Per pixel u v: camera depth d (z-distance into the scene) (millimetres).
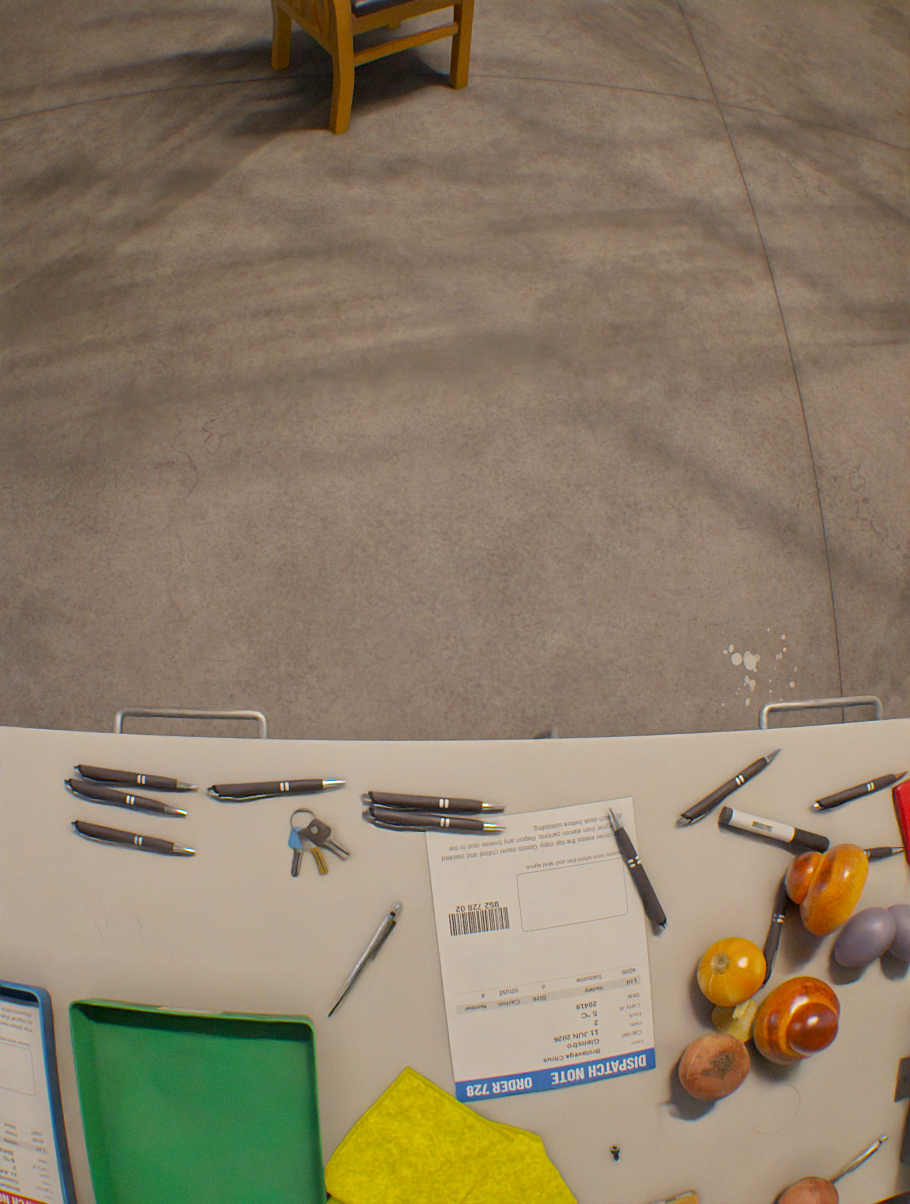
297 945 744
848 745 805
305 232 2019
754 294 2017
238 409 1882
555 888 762
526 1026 726
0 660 1716
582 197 2078
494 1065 714
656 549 1822
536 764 795
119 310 1950
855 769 798
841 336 1999
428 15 2292
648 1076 713
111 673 1718
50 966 724
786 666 1762
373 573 1791
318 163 2086
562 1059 717
